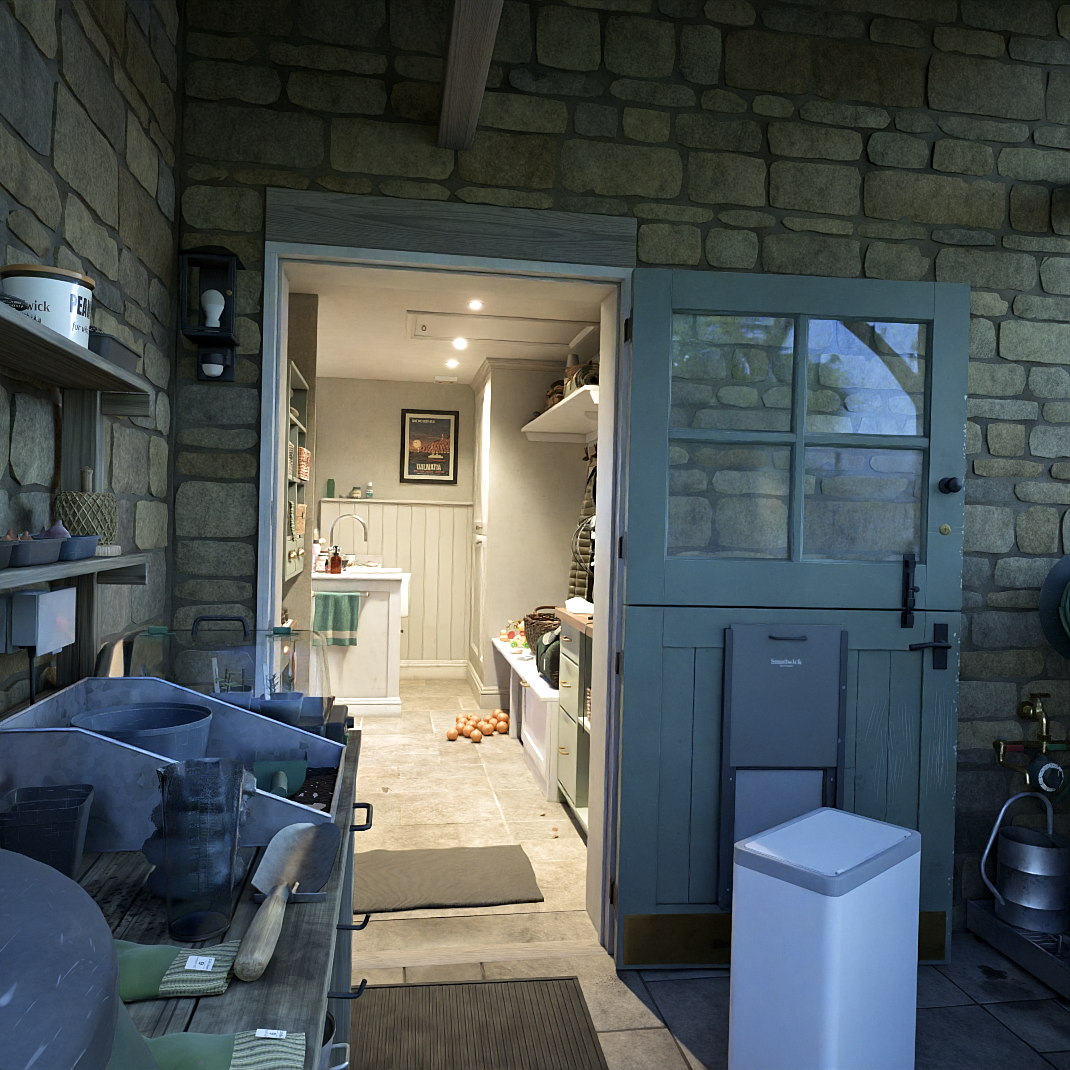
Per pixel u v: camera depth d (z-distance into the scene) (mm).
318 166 2474
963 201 2798
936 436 2560
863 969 1812
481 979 2461
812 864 1805
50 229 1561
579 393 4166
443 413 7071
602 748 2746
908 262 2767
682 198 2652
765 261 2693
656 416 2494
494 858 3323
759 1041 1842
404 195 2510
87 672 1582
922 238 2777
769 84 2683
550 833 3627
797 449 2532
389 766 4547
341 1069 1665
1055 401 2870
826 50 2715
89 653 1582
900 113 2764
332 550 6015
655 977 2496
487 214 2534
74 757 1054
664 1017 2296
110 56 1861
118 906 914
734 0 2666
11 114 1380
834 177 2720
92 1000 302
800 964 1775
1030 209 2833
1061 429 2870
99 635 1614
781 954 1807
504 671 6012
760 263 2695
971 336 2805
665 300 2493
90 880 979
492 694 5985
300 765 1270
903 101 2759
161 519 2310
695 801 2524
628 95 2611
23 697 1460
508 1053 2113
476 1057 2092
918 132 2772
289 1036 671
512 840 3538
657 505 2497
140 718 1349
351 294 4342
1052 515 2864
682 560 2505
